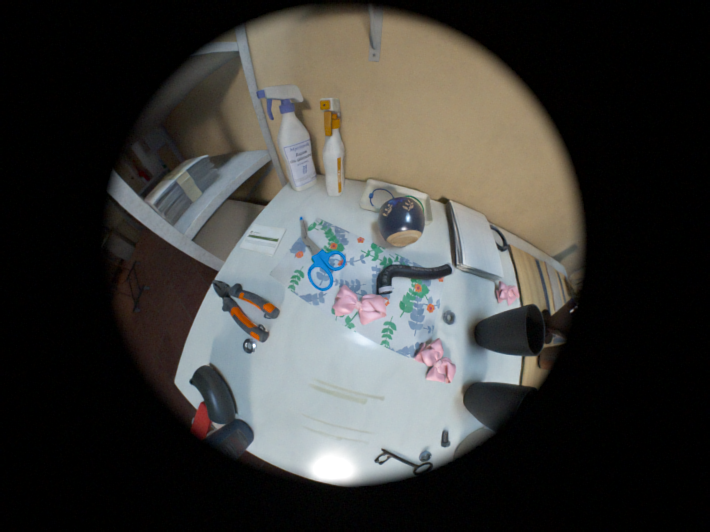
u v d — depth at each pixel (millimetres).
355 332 198
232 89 219
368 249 274
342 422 117
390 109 234
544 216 207
